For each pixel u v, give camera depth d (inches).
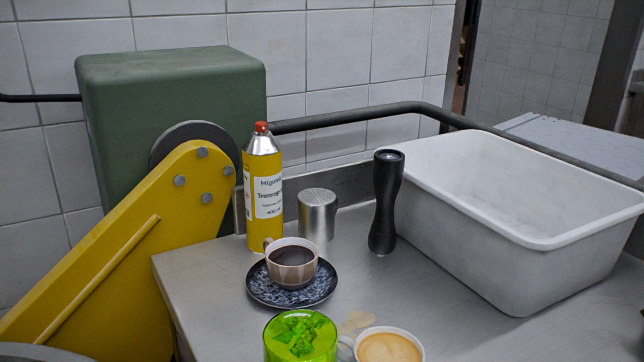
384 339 23.33
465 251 30.54
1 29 34.83
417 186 33.09
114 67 32.53
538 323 28.39
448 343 26.77
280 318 21.55
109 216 32.79
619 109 82.05
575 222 35.04
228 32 43.28
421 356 22.13
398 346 22.94
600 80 82.34
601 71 81.89
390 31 52.14
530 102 138.94
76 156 40.71
